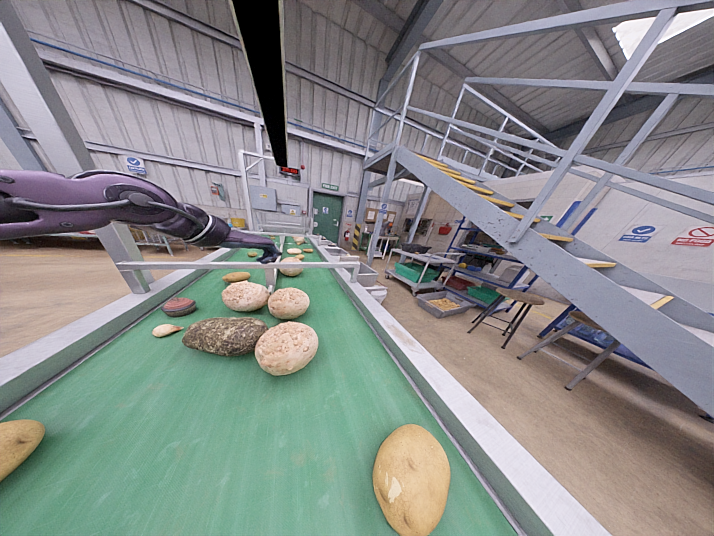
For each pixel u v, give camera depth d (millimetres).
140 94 2486
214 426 223
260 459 198
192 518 156
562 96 3823
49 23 2023
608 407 977
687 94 902
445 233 3707
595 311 778
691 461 761
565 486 637
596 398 1027
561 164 840
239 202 3618
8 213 112
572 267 839
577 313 1097
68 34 2091
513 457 197
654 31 621
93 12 2076
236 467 190
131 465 183
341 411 257
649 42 630
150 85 2397
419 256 2202
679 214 1843
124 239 433
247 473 186
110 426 212
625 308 708
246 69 2719
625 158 1070
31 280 1610
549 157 4951
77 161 341
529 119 4476
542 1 2377
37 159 2444
